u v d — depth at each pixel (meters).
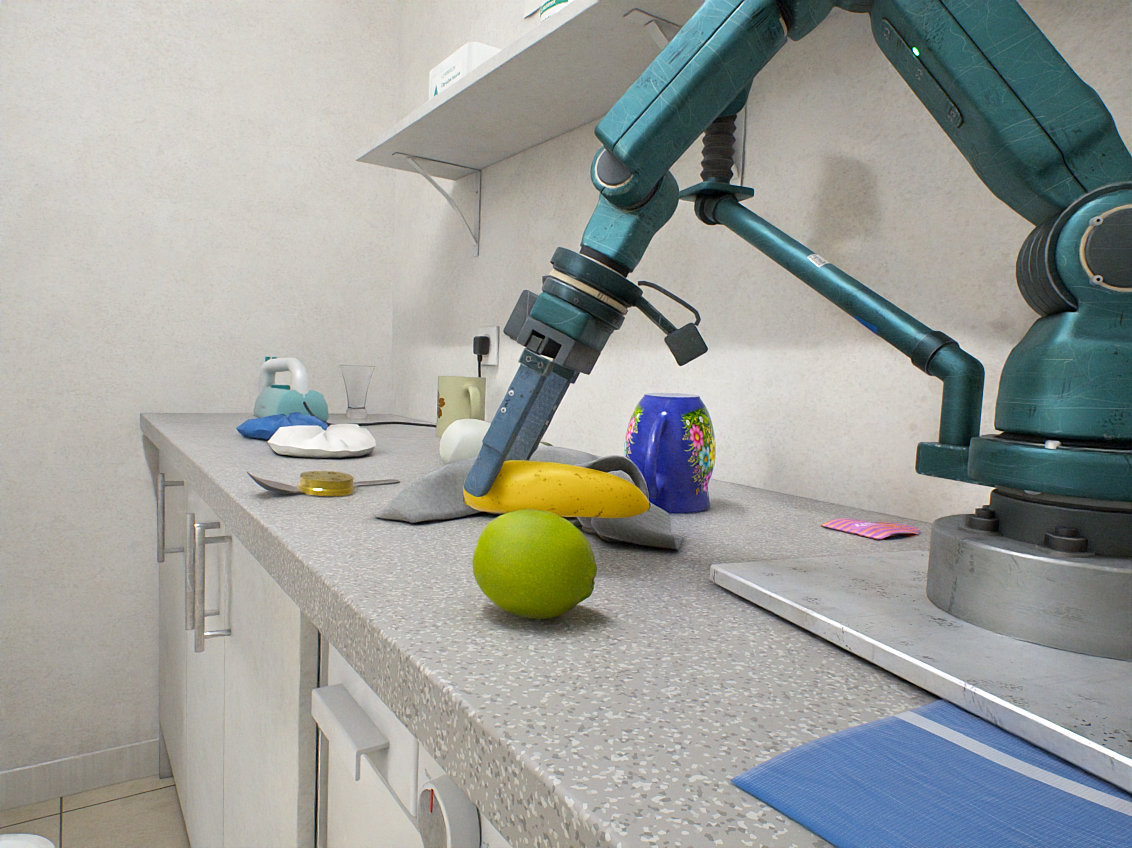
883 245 0.831
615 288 0.502
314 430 1.115
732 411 1.022
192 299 1.807
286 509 0.703
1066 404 0.390
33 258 1.625
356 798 0.638
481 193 1.636
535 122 1.301
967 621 0.407
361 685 0.613
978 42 0.395
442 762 0.333
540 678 0.344
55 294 1.653
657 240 1.149
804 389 0.921
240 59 1.819
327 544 0.576
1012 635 0.385
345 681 0.648
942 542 0.430
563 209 1.366
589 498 0.506
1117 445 0.382
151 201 1.740
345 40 1.954
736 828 0.236
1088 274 0.385
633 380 1.200
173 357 1.795
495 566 0.405
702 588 0.502
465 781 0.313
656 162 0.478
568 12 0.919
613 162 0.483
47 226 1.634
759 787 0.258
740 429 1.010
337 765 0.683
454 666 0.353
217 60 1.791
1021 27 0.389
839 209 0.878
